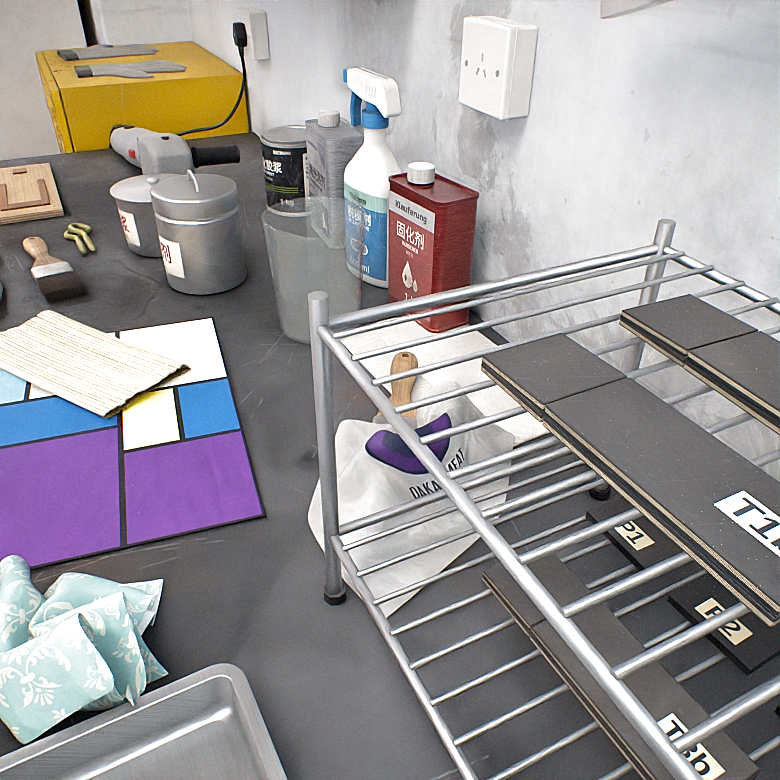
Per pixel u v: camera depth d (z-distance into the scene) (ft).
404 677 1.559
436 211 2.527
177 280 3.050
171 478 2.077
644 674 1.258
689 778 0.615
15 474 2.084
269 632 1.652
